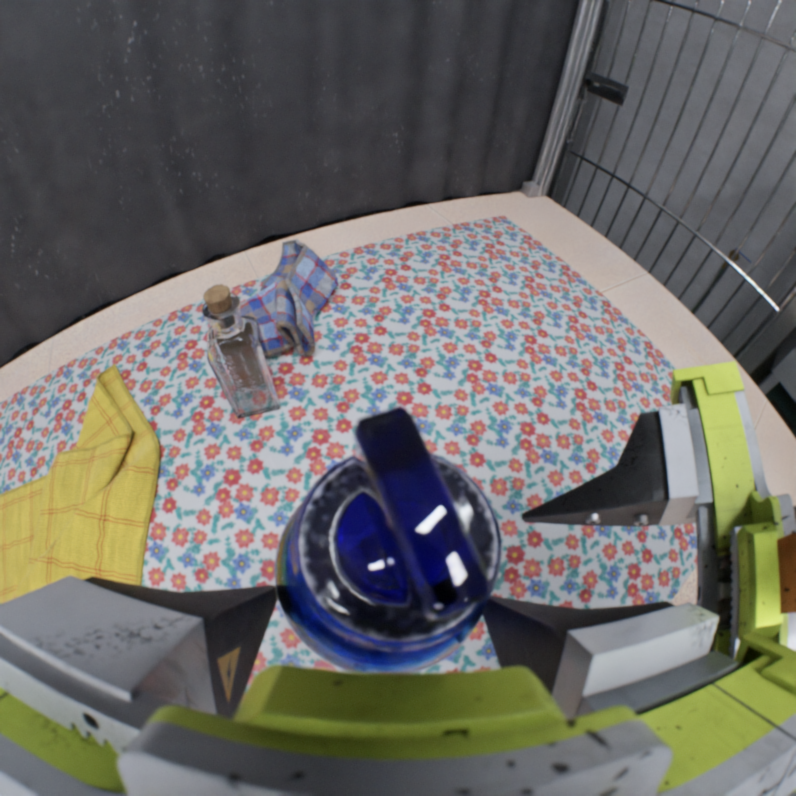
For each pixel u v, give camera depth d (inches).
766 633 2.06
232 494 11.58
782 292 20.92
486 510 2.51
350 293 17.53
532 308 18.00
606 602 10.08
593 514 4.86
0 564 8.08
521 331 16.94
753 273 41.29
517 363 15.76
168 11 7.56
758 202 34.81
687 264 53.03
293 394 14.03
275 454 12.57
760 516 3.07
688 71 32.19
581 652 2.10
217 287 9.30
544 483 12.61
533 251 21.30
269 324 15.05
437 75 16.25
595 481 5.00
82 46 6.58
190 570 9.92
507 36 14.92
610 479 4.82
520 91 19.03
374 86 15.40
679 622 2.11
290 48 11.68
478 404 14.38
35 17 4.42
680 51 15.65
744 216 38.37
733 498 3.65
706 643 1.97
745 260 41.77
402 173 21.04
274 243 19.87
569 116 20.68
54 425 12.09
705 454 4.21
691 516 4.41
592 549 11.20
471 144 21.41
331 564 2.22
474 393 14.66
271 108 13.94
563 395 14.95
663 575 10.52
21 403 12.44
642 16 31.40
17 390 12.85
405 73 15.30
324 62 13.18
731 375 4.44
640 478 4.45
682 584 10.25
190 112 12.00
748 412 4.04
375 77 14.95
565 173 35.77
